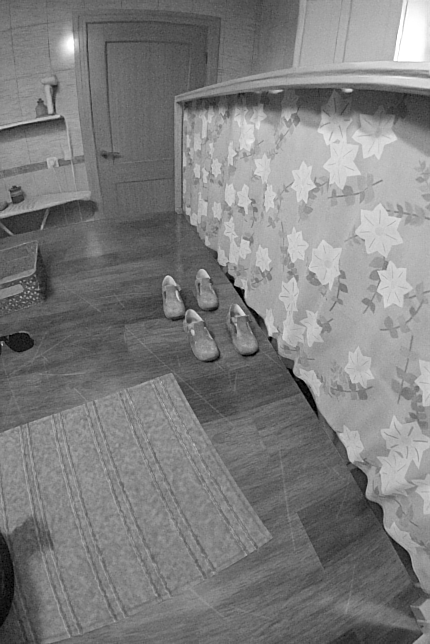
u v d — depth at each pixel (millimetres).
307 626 238
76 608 237
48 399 509
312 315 526
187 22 1227
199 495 396
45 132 1450
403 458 337
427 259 259
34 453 413
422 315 280
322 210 424
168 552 322
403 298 304
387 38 491
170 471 424
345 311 425
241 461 449
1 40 908
